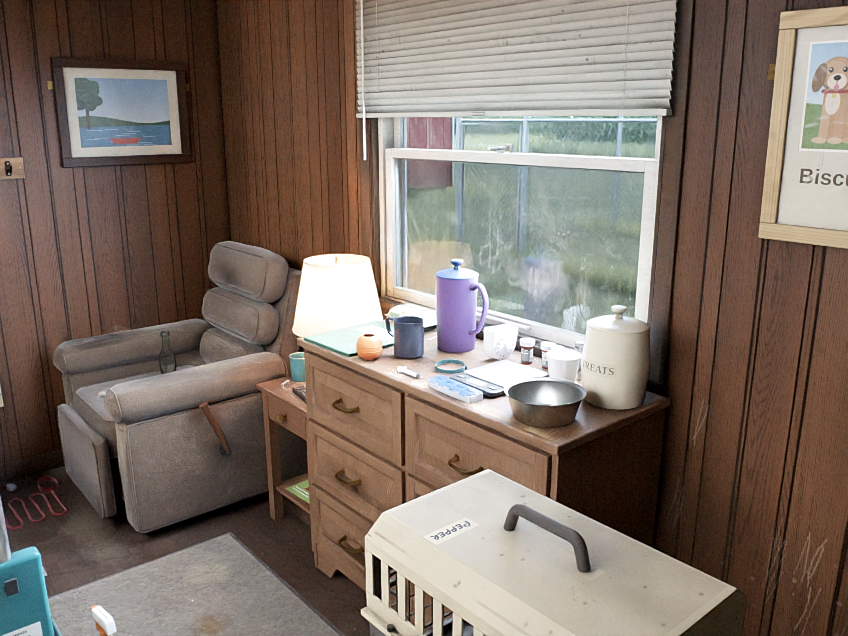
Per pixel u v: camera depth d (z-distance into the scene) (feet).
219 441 9.170
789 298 5.247
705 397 5.901
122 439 8.491
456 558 3.345
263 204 10.985
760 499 5.674
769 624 5.781
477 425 5.859
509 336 6.970
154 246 11.243
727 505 5.905
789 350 5.310
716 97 5.410
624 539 3.491
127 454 8.496
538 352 7.161
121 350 10.359
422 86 7.710
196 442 8.969
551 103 6.457
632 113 5.824
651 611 2.967
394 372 6.703
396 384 6.528
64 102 9.970
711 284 5.698
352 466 7.411
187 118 11.123
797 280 5.182
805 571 5.481
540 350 7.136
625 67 5.838
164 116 10.924
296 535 9.141
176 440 8.797
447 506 3.804
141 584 8.098
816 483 5.312
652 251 6.162
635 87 5.808
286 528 9.299
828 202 4.905
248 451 9.478
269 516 9.583
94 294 10.799
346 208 9.335
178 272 11.573
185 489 8.991
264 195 10.916
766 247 5.315
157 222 11.201
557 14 6.263
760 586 5.791
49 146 10.012
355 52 8.656
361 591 8.039
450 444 6.135
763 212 5.229
